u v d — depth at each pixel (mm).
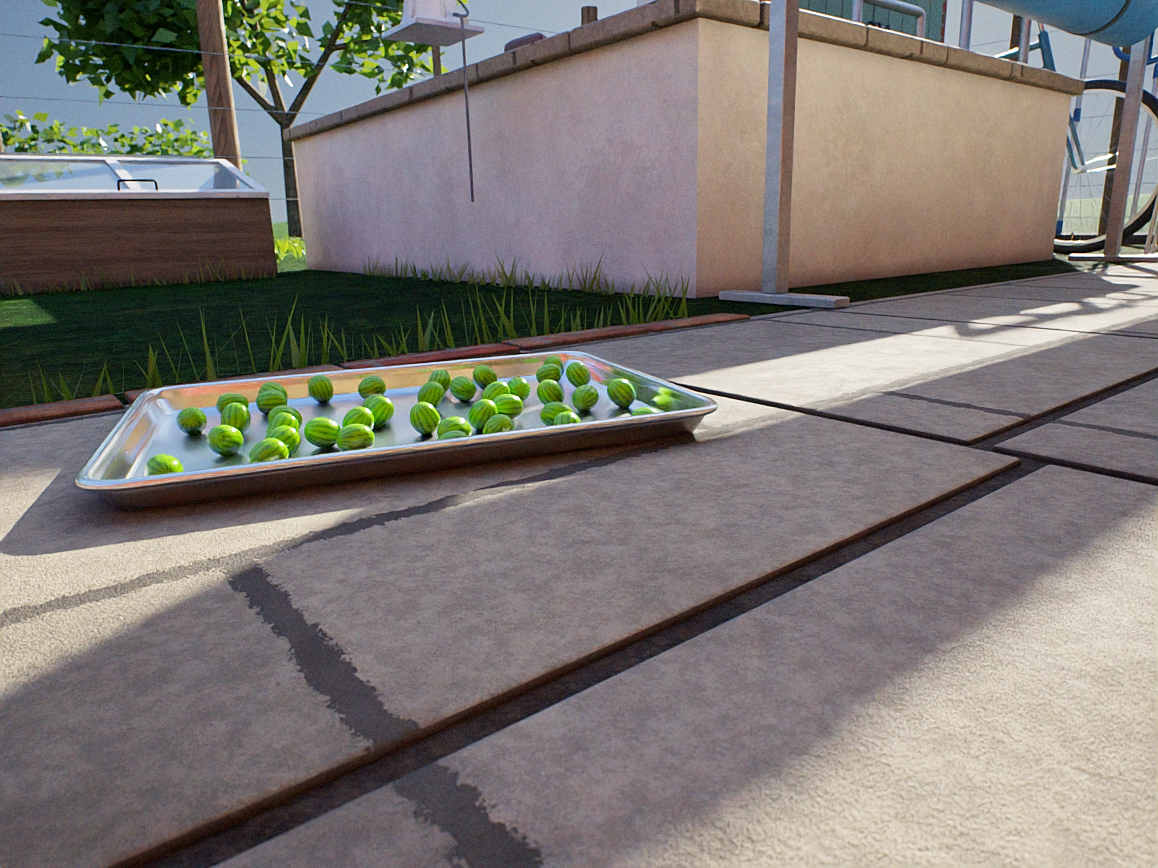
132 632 333
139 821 225
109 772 246
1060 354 928
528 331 1255
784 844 211
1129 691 272
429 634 326
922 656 299
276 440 545
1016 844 208
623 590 361
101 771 246
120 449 562
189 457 593
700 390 799
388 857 210
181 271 2828
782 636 317
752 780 235
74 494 517
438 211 2553
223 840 223
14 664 310
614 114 1815
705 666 297
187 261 2834
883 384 787
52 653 318
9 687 294
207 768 247
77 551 422
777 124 1470
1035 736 251
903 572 370
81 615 350
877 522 434
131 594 369
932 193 2242
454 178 2435
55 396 845
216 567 397
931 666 292
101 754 254
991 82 2331
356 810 227
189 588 374
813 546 403
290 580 380
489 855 210
